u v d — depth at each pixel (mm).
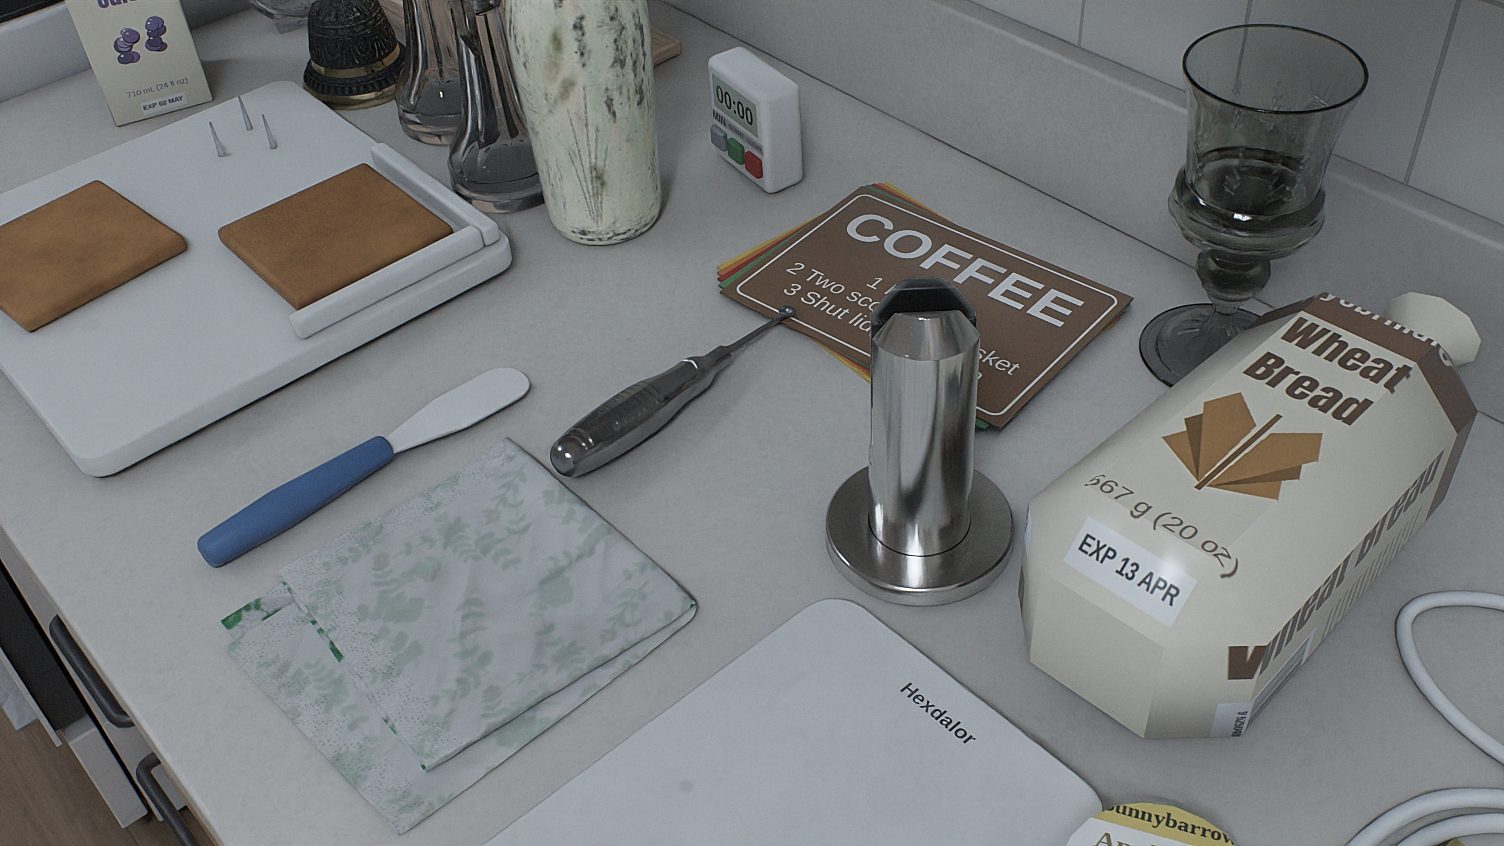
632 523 750
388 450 782
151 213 947
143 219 920
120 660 701
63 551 756
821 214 939
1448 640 668
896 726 628
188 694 683
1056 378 815
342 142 999
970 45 931
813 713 635
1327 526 595
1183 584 565
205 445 811
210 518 769
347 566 732
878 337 632
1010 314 847
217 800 639
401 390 837
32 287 872
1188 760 628
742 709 638
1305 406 626
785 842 589
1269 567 574
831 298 867
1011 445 777
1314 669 660
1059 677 627
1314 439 610
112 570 745
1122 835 545
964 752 616
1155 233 890
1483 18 686
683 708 641
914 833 589
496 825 623
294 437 812
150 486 789
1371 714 641
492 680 674
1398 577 697
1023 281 869
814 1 1028
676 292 891
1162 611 568
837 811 598
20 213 955
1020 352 822
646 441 795
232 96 1099
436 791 632
